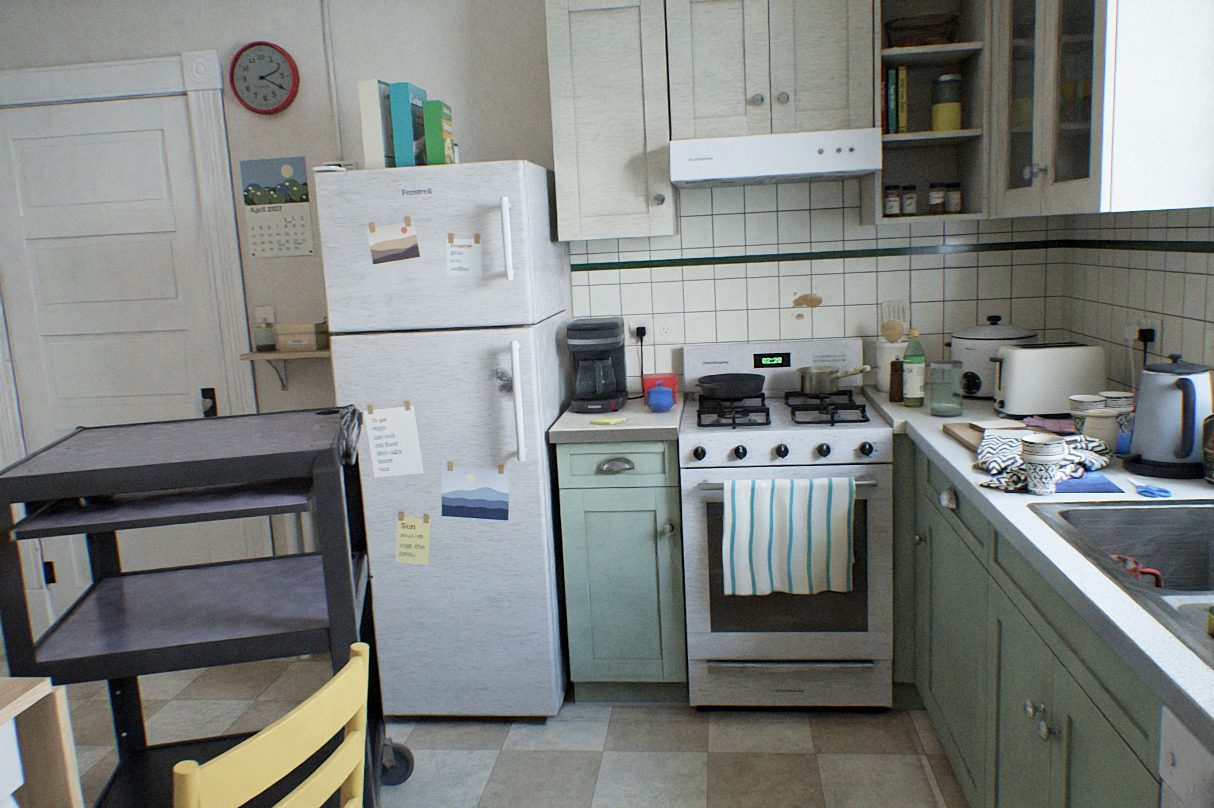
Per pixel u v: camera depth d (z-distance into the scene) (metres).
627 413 3.032
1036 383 2.588
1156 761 1.246
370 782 2.097
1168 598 1.356
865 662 2.826
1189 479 1.956
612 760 2.737
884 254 3.229
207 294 3.528
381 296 2.757
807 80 2.875
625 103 2.945
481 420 2.786
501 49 3.263
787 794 2.527
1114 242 2.753
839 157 2.761
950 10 3.068
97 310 3.589
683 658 2.937
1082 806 1.539
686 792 2.561
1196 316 2.298
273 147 3.408
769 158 2.783
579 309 3.378
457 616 2.899
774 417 2.956
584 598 2.940
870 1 2.811
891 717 2.894
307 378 3.540
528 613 2.872
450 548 2.864
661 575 2.900
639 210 2.995
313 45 3.331
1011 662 1.901
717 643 2.874
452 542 2.861
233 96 3.392
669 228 2.986
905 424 2.712
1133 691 1.330
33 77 3.443
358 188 2.711
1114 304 2.771
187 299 3.540
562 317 3.255
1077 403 2.279
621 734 2.878
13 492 1.870
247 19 3.341
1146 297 2.563
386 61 3.312
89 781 2.773
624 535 2.900
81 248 3.560
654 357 3.377
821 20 2.842
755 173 2.794
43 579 3.783
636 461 2.856
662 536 2.878
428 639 2.923
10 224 3.567
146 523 1.884
